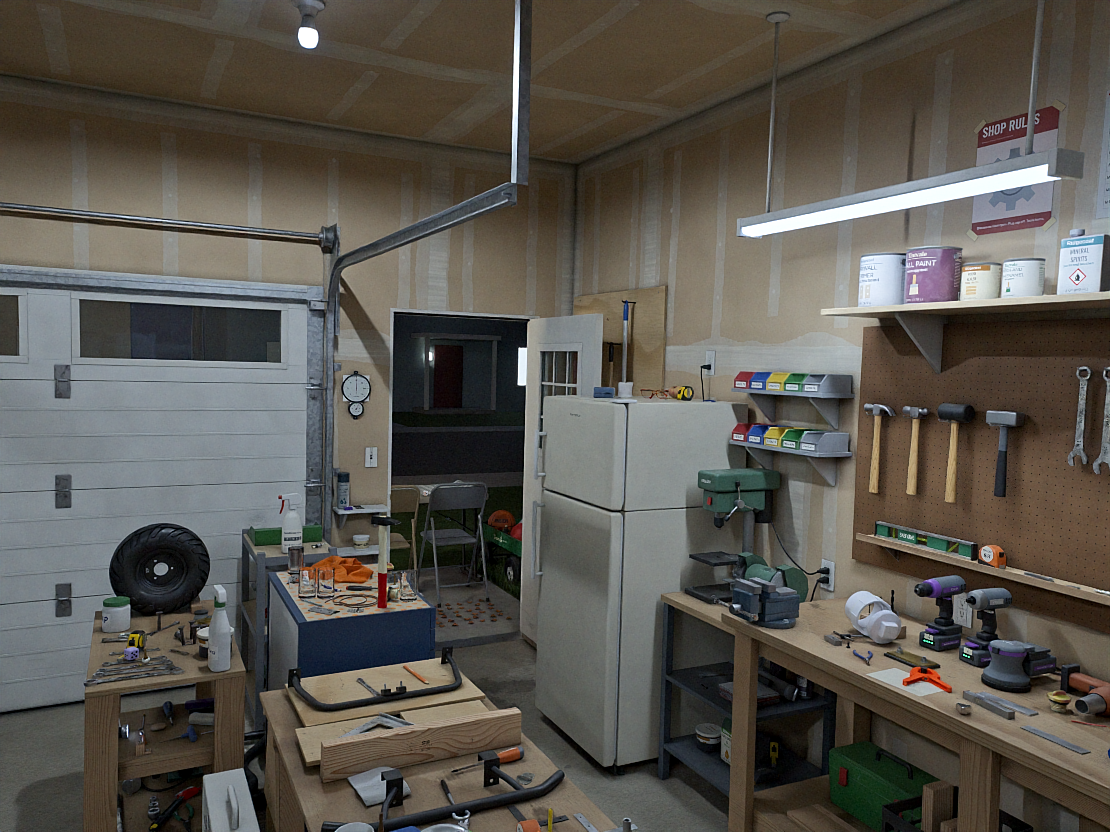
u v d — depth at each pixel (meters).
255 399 4.610
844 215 2.755
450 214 2.969
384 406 4.978
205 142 4.464
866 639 2.824
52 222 4.193
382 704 2.476
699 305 4.256
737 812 3.064
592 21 3.165
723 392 4.085
